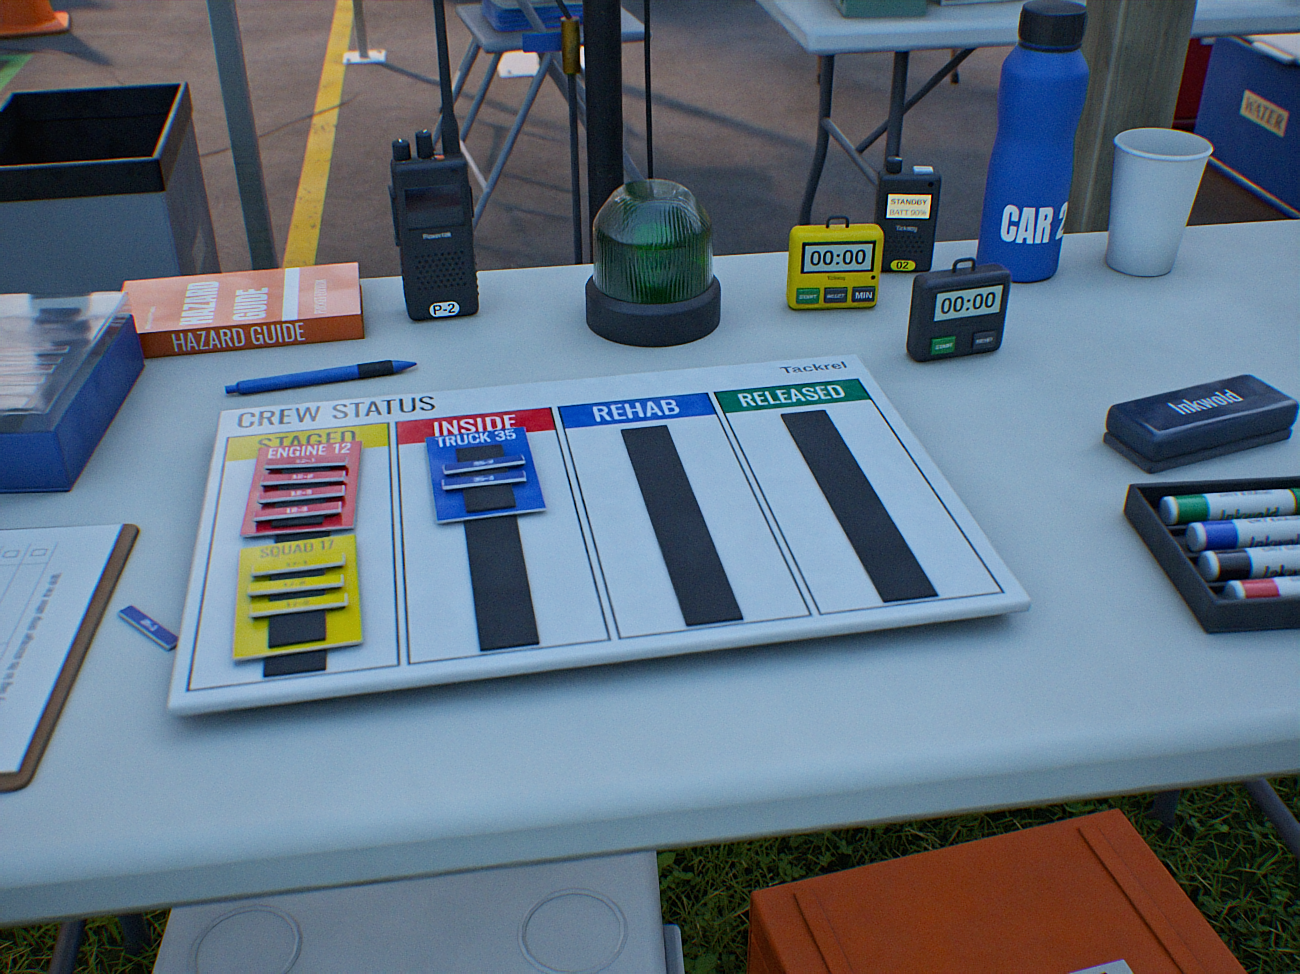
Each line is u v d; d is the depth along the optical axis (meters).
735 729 0.680
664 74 4.408
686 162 3.664
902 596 0.736
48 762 0.662
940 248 1.216
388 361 1.007
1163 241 1.139
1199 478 0.881
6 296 1.988
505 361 1.029
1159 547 0.796
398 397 0.937
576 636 0.711
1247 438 0.905
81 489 0.876
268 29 4.946
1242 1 2.036
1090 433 0.932
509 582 0.749
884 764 0.662
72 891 0.617
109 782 0.650
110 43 4.783
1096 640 0.739
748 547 0.780
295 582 0.735
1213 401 0.908
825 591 0.743
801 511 0.812
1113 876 1.324
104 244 1.974
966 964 1.240
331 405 0.927
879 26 1.928
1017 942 1.260
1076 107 1.074
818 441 0.879
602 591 0.744
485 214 3.338
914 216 1.139
